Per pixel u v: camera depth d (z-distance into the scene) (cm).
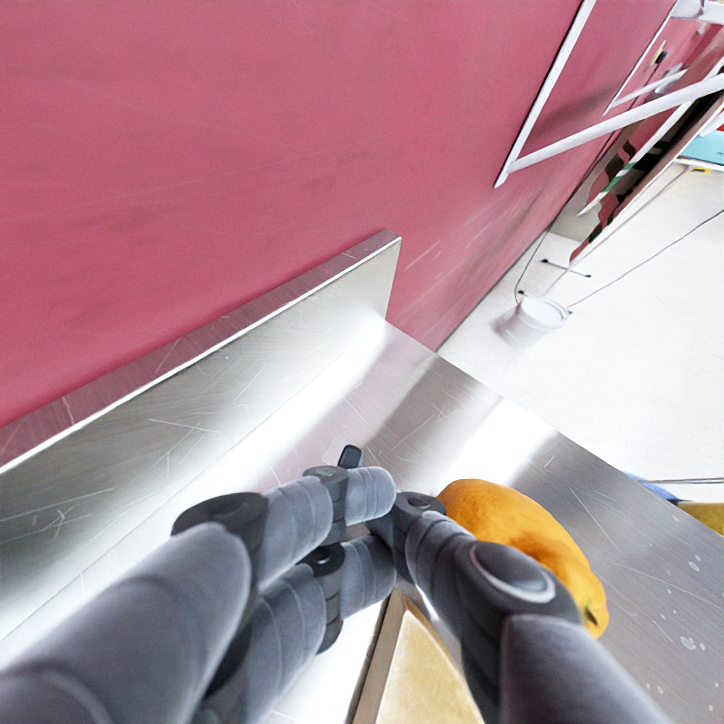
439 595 6.7
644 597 13.6
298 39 8.5
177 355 10.4
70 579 12.9
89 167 6.7
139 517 14.1
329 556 8.6
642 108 23.4
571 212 214.1
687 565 14.5
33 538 9.8
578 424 113.9
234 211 10.0
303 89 9.4
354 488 9.0
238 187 9.6
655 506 16.2
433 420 19.1
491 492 11.6
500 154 28.8
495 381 126.6
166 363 10.1
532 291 175.8
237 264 11.4
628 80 63.5
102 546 13.2
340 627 8.0
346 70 10.2
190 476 15.5
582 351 141.8
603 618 7.7
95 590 12.9
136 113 6.8
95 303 8.5
